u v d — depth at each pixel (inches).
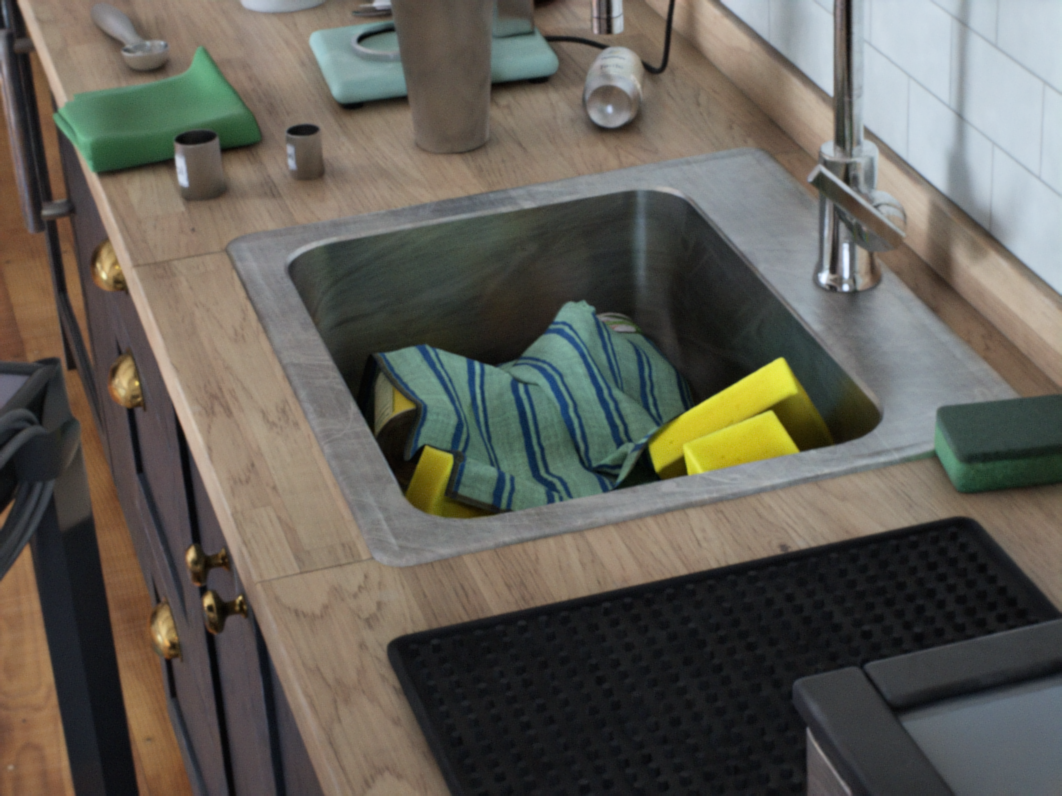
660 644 60.77
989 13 72.44
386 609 63.53
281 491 69.04
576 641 61.20
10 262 170.27
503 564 65.07
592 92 89.36
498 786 56.64
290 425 72.32
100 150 88.76
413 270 84.51
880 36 80.43
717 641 61.12
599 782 56.56
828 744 38.46
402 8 86.65
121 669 126.41
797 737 57.60
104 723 68.39
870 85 81.99
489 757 57.19
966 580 62.62
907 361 73.34
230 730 91.15
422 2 86.02
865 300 76.96
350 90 92.85
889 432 69.75
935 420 70.18
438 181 87.14
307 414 72.64
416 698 59.36
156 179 88.76
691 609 62.50
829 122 84.81
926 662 39.79
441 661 60.94
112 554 136.20
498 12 95.25
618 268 86.68
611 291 86.94
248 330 77.85
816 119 85.92
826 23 84.67
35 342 159.37
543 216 85.12
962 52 74.71
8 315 163.07
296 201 86.35
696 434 73.37
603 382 79.04
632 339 83.97
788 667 59.90
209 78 93.33
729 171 86.19
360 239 83.54
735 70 92.92
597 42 96.84
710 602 62.73
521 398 78.44
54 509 67.16
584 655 60.75
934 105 77.39
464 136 88.90
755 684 59.12
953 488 67.09
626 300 87.20
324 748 58.51
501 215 84.67
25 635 129.69
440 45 86.83
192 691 100.35
